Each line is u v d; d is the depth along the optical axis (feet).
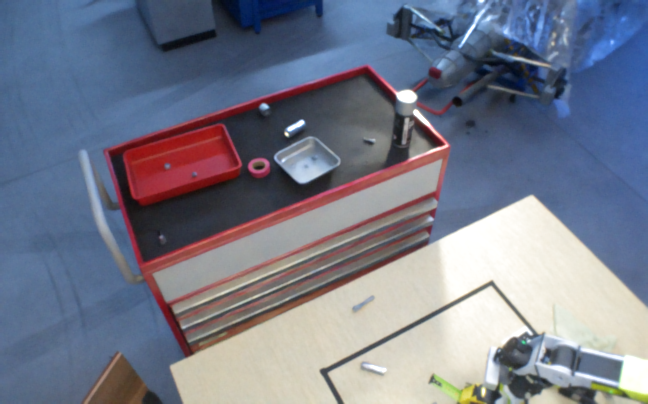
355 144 4.958
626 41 12.965
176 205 4.491
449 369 4.306
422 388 4.204
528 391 3.266
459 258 5.060
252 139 5.039
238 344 4.507
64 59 12.842
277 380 4.282
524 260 5.022
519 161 9.949
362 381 4.260
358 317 4.660
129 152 4.768
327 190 4.567
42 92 11.903
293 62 12.352
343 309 4.718
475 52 9.812
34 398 6.992
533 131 10.536
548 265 4.974
